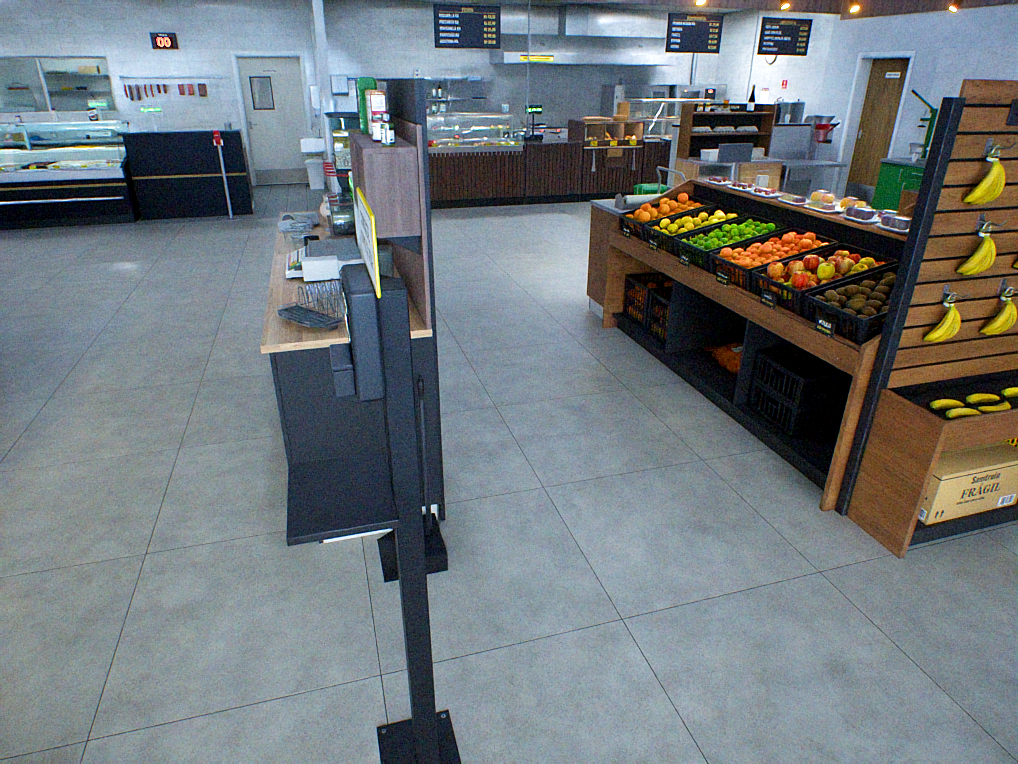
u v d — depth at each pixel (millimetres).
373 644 2199
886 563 2576
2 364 4322
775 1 9619
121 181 8268
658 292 4485
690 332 4239
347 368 1220
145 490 3009
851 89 9985
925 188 2270
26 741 1857
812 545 2677
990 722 1928
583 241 7658
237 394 3928
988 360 2730
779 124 8395
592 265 5248
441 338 4788
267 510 2878
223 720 1930
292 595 2405
